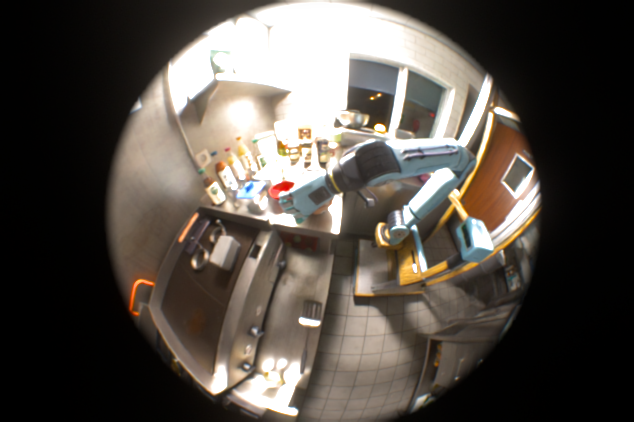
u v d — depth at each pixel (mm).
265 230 366
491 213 438
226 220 382
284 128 774
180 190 268
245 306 201
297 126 820
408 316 650
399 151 157
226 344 110
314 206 253
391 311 726
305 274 436
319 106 749
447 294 663
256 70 258
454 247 1057
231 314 179
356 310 780
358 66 476
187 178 295
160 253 156
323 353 510
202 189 401
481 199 612
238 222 374
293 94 664
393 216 521
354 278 917
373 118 3641
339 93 628
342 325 693
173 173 211
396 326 611
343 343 573
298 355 207
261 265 293
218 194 406
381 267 889
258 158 513
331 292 906
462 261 175
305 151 609
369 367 361
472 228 132
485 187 521
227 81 153
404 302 759
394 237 522
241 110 463
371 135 498
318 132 790
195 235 307
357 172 192
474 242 115
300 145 733
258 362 154
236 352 105
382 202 775
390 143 165
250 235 341
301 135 884
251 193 353
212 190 370
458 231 190
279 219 389
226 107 346
